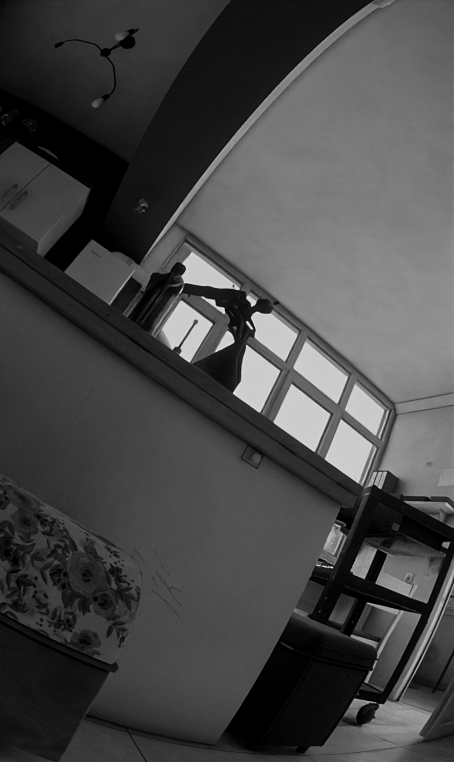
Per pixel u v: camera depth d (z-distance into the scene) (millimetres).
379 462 3895
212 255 3364
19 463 726
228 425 918
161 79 1996
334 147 2027
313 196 2429
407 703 2093
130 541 805
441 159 1738
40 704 382
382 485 3422
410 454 3596
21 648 395
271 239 2958
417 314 2881
